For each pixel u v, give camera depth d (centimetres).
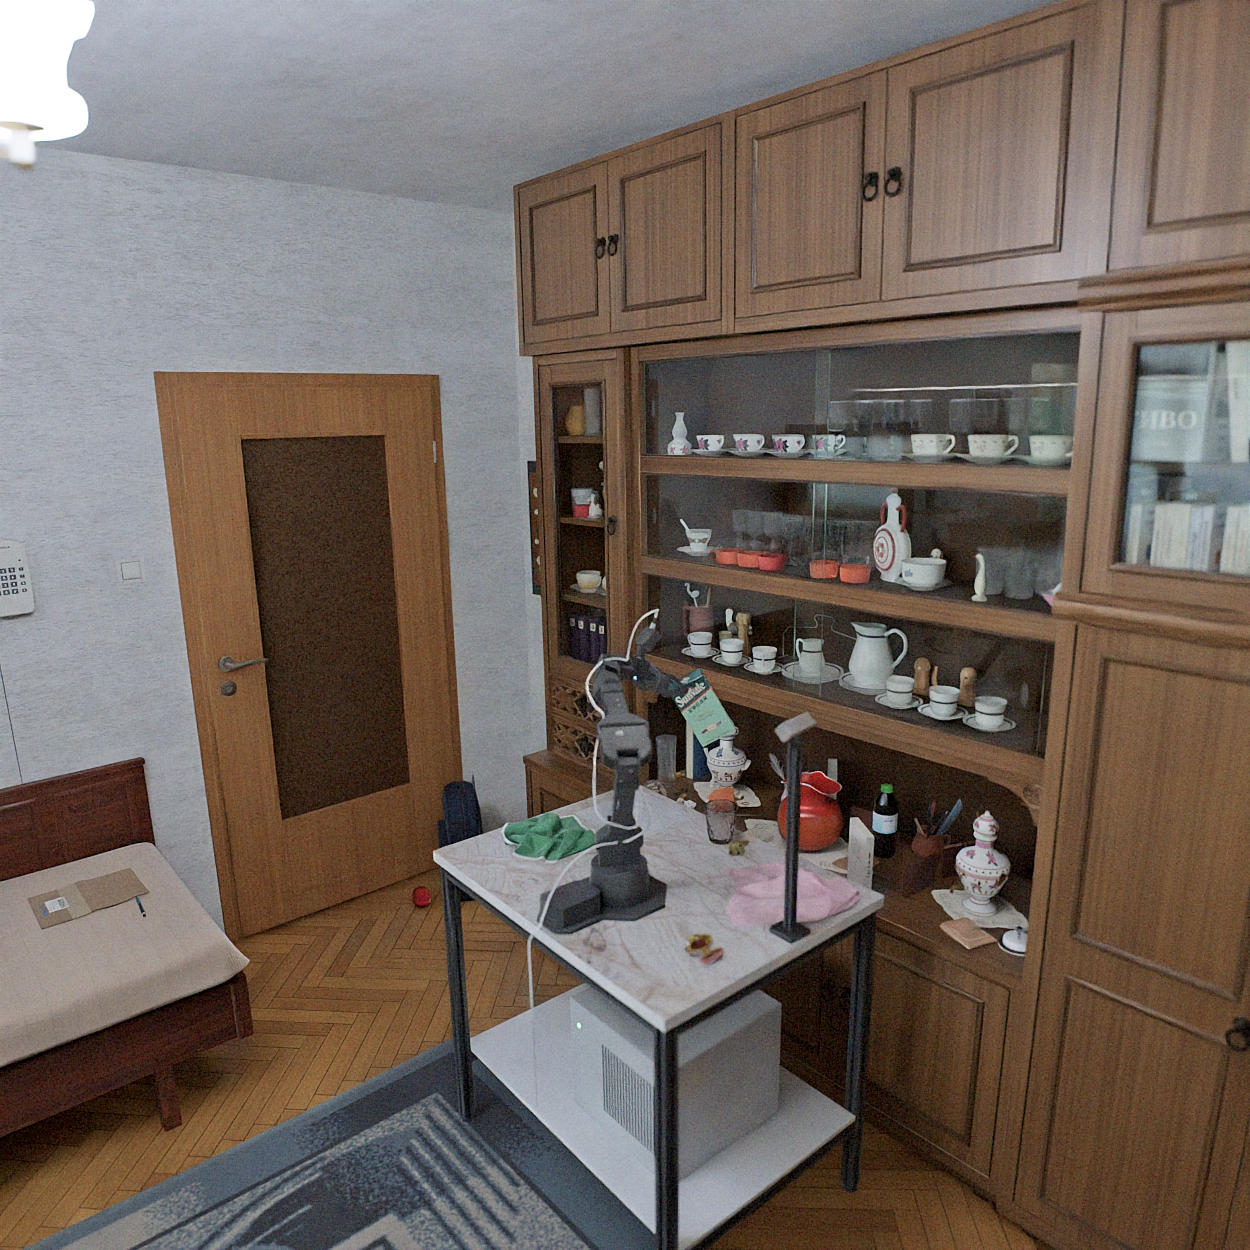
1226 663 150.3
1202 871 158.1
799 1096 213.8
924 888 228.0
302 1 167.8
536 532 368.5
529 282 287.3
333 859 342.3
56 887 259.5
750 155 215.4
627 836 191.5
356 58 196.0
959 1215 205.6
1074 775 173.3
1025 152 167.8
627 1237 201.5
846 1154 211.6
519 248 288.2
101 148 252.3
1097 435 160.2
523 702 393.9
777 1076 206.7
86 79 201.2
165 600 291.0
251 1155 225.5
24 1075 207.2
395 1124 236.0
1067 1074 183.6
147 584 286.6
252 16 173.3
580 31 185.1
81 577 273.7
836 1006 231.5
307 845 334.3
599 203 257.3
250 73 202.3
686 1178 190.8
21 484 259.4
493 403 360.6
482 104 227.8
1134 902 168.1
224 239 285.3
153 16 171.2
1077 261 164.3
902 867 233.2
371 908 345.1
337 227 308.5
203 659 300.7
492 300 352.9
